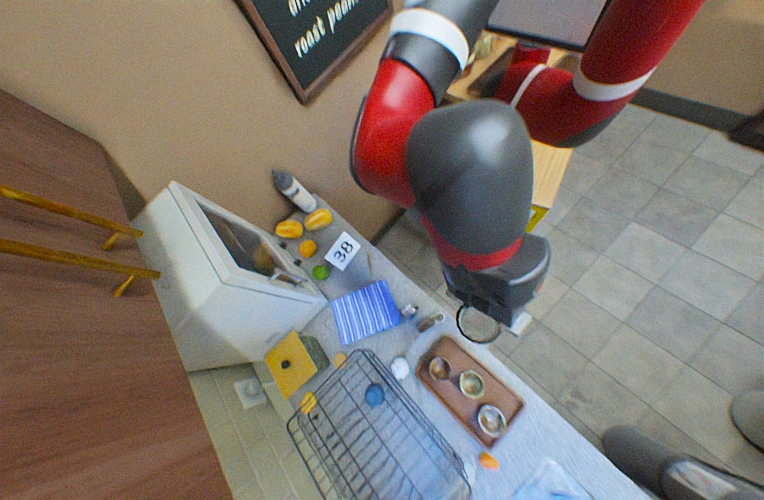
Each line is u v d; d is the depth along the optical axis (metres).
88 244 0.300
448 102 1.121
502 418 0.588
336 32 0.713
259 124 0.749
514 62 0.554
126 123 0.552
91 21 0.440
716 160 1.414
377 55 0.876
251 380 0.726
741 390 1.095
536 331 1.398
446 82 0.253
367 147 0.220
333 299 0.876
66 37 0.434
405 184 0.182
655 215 1.413
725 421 1.079
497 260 0.200
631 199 1.477
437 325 0.743
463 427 0.640
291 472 0.604
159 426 0.207
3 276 0.207
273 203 0.974
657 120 1.584
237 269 0.508
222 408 0.598
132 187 0.633
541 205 0.775
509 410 0.619
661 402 1.157
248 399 0.663
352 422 0.723
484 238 0.171
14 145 0.336
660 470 0.874
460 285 0.246
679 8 0.275
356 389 0.750
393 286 0.825
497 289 0.215
